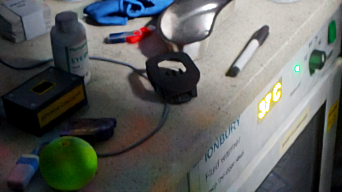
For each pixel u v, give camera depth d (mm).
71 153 694
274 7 1017
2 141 823
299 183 1253
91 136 781
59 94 819
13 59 997
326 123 1253
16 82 939
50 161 696
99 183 731
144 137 782
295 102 1098
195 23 1008
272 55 902
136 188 715
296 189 1247
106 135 788
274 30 958
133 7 1057
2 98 829
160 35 917
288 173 1181
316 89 1154
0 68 979
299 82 1087
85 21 1069
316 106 1173
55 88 831
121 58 953
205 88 858
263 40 939
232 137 922
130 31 995
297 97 1099
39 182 747
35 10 1029
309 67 1101
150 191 717
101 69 935
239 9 1028
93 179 738
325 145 1289
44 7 1037
